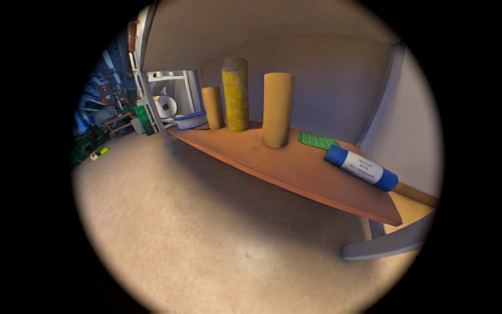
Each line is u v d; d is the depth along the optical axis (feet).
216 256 0.625
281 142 0.880
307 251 0.648
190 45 0.722
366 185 0.470
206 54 1.091
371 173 0.425
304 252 0.645
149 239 0.571
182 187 1.284
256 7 0.318
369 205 0.348
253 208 1.093
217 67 1.635
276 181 0.587
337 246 0.617
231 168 1.701
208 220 0.926
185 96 2.883
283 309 0.264
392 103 0.550
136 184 1.171
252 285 0.440
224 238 0.782
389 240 0.215
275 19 0.453
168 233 0.701
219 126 1.385
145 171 1.506
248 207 1.103
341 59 0.681
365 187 0.458
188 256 0.570
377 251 0.249
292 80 0.559
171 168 1.647
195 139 1.116
